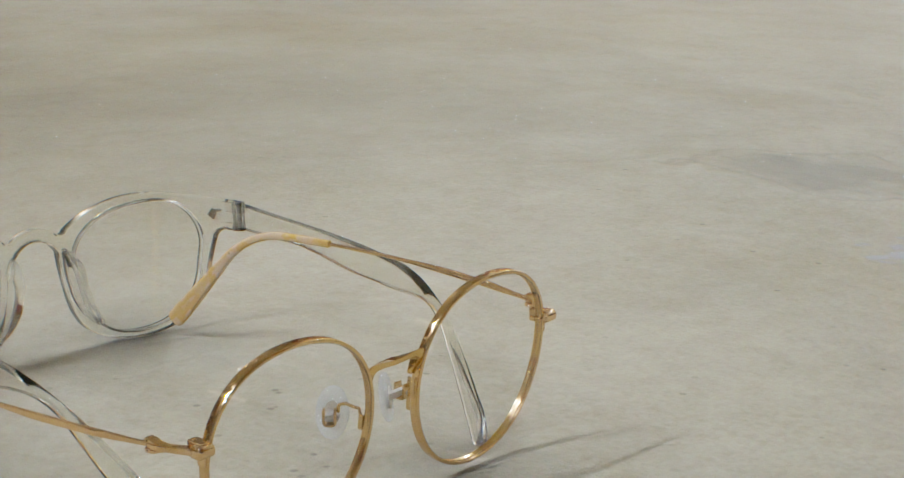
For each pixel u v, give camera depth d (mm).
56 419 390
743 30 1299
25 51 1164
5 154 832
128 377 520
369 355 540
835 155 850
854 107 987
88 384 514
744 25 1329
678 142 868
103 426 481
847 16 1421
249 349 545
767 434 479
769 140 880
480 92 997
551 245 669
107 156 824
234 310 585
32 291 607
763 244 677
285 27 1264
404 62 1103
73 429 387
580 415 492
